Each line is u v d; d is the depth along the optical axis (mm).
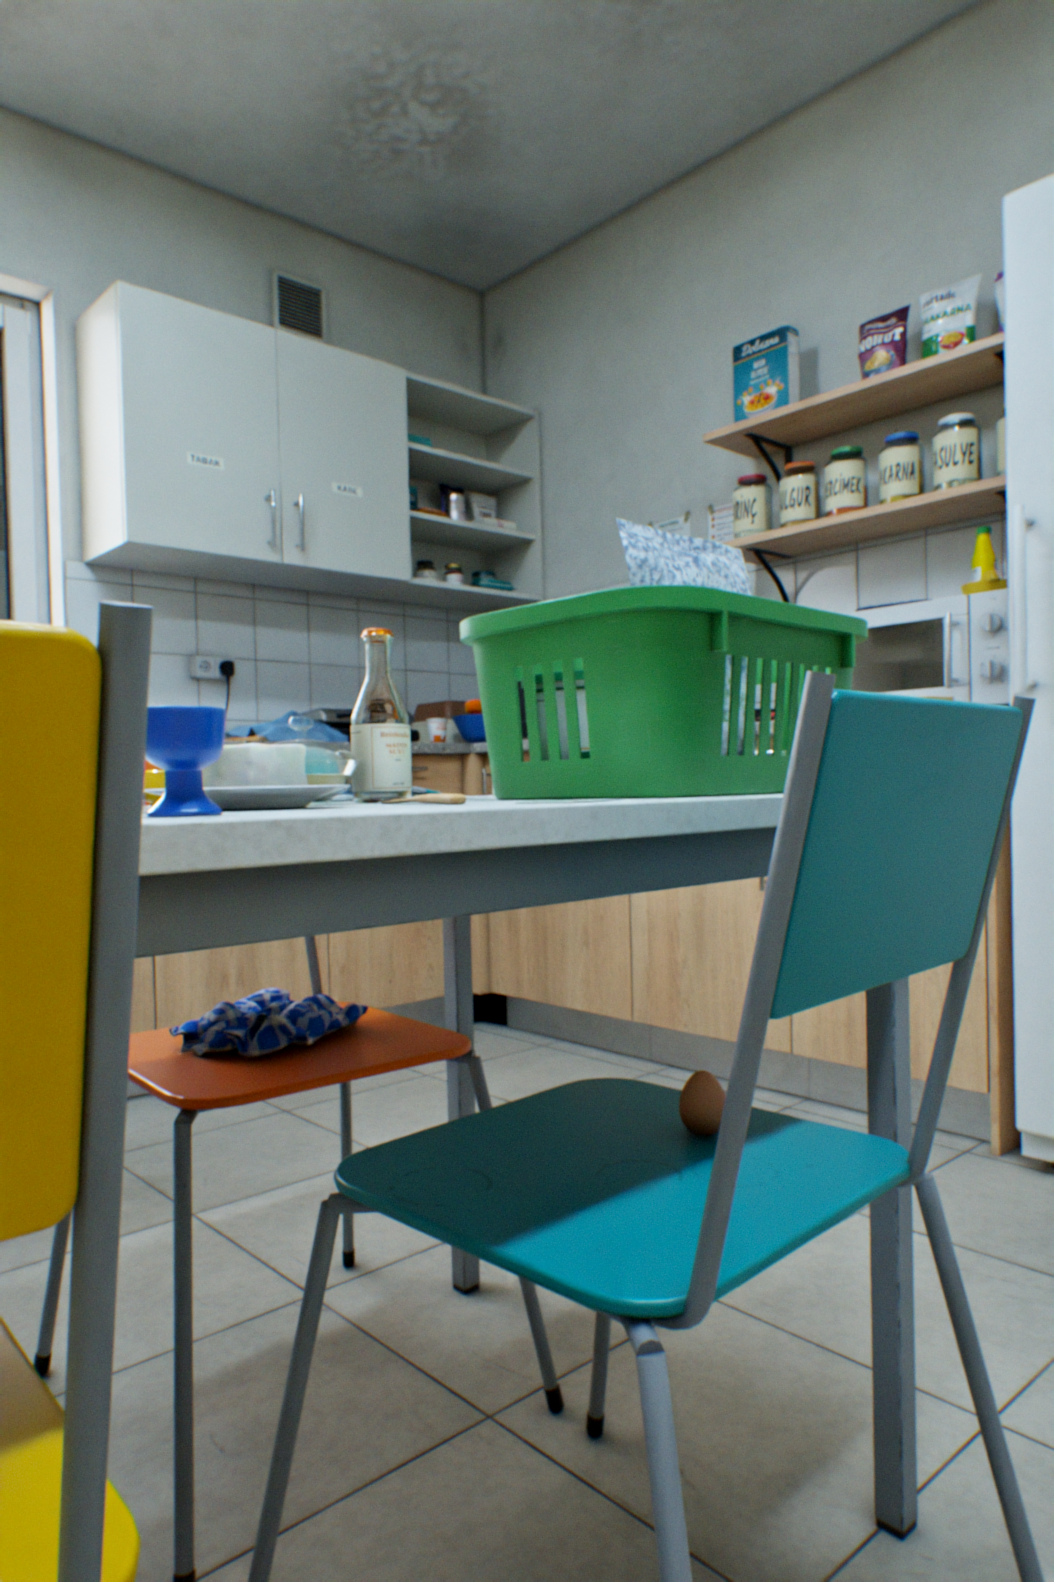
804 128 2964
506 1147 894
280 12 2562
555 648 888
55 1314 1355
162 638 3178
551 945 3013
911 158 2730
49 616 3082
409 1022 1383
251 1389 1319
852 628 997
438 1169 847
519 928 3116
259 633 3396
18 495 3003
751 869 869
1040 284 1879
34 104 2879
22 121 2918
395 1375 1343
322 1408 1275
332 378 3210
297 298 3481
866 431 2851
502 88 2860
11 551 2996
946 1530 1043
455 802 770
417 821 589
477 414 3784
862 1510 1074
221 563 3075
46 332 3022
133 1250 1731
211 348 2944
